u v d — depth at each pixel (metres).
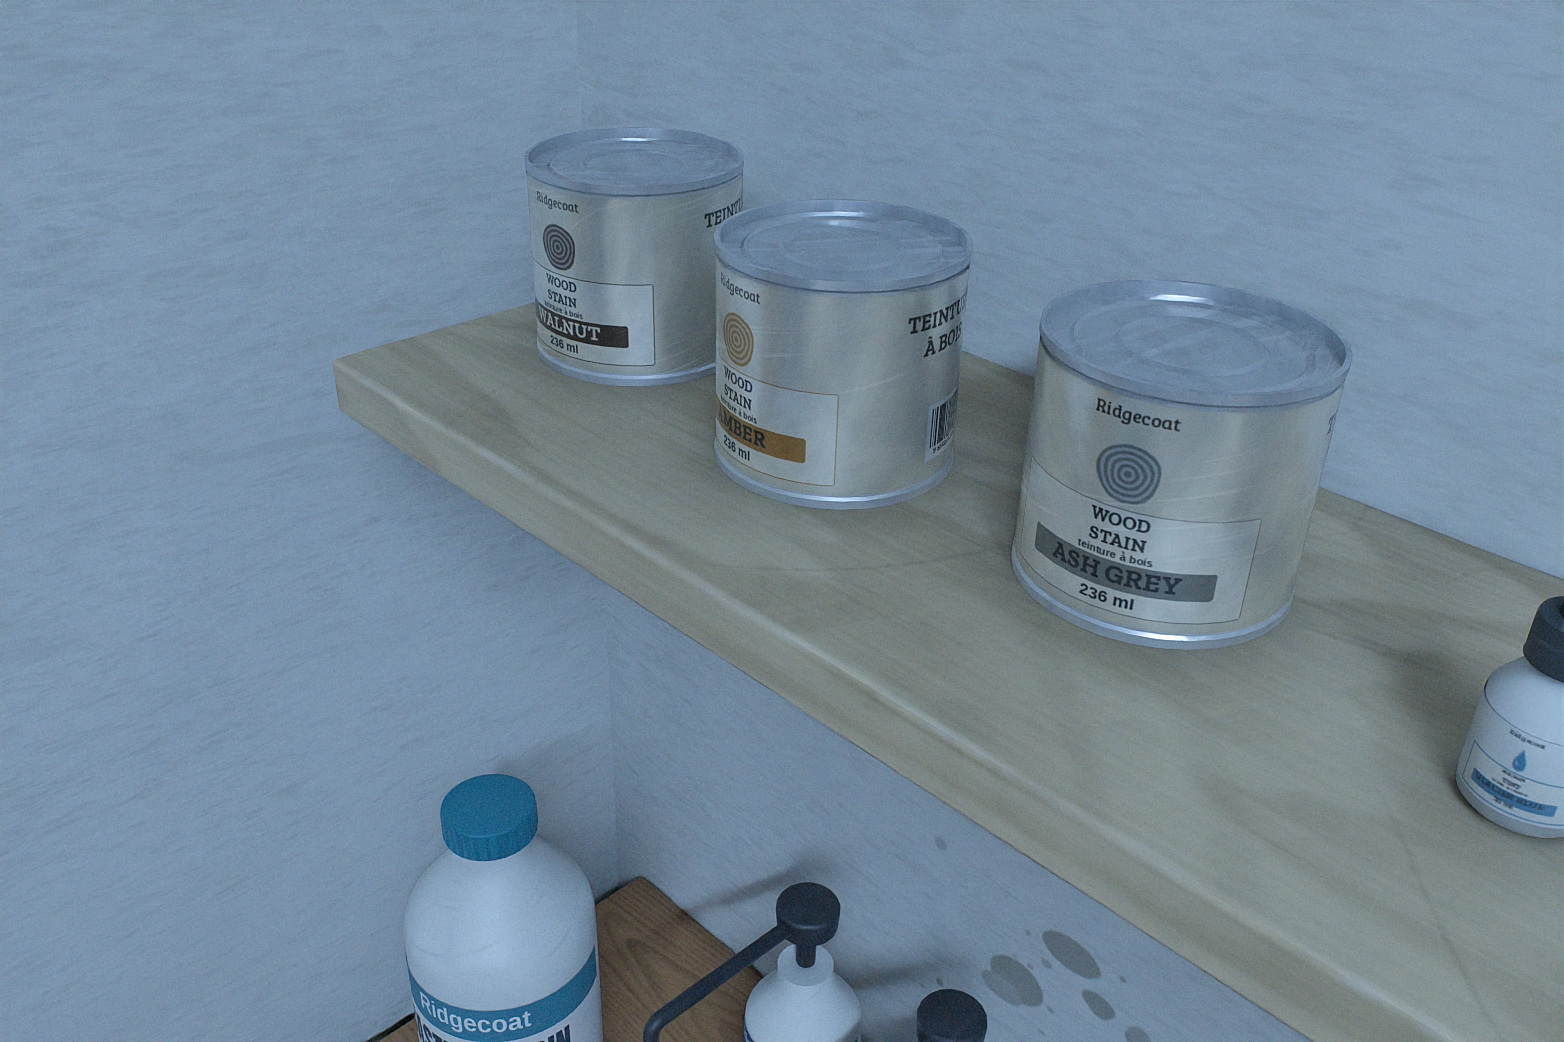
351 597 0.721
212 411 0.628
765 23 0.592
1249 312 0.407
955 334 0.443
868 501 0.449
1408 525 0.449
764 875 0.829
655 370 0.528
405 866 0.822
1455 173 0.409
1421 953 0.290
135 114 0.557
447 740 0.808
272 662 0.702
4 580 0.590
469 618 0.784
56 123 0.538
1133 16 0.467
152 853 0.694
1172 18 0.457
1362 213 0.433
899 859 0.724
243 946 0.758
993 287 0.550
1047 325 0.384
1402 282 0.431
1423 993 0.280
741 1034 0.826
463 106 0.659
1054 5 0.488
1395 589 0.414
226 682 0.687
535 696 0.846
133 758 0.666
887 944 0.759
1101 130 0.491
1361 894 0.304
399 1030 0.823
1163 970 0.610
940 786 0.359
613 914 0.907
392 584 0.737
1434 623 0.399
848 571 0.416
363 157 0.633
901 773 0.369
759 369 0.435
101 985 0.702
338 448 0.682
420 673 0.774
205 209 0.591
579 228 0.502
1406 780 0.338
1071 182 0.507
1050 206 0.517
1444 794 0.334
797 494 0.450
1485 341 0.419
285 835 0.750
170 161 0.573
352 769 0.765
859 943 0.778
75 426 0.587
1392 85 0.413
